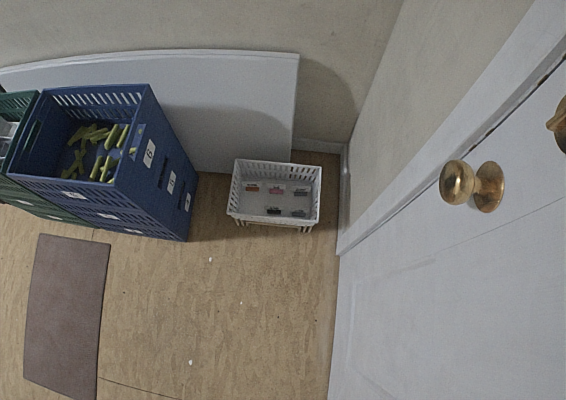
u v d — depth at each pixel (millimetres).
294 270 1212
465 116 351
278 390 1046
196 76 878
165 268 1204
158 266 1206
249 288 1185
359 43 778
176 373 1058
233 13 721
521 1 227
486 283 296
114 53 838
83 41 803
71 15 693
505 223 277
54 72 854
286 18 726
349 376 796
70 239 1227
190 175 1208
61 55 857
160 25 762
